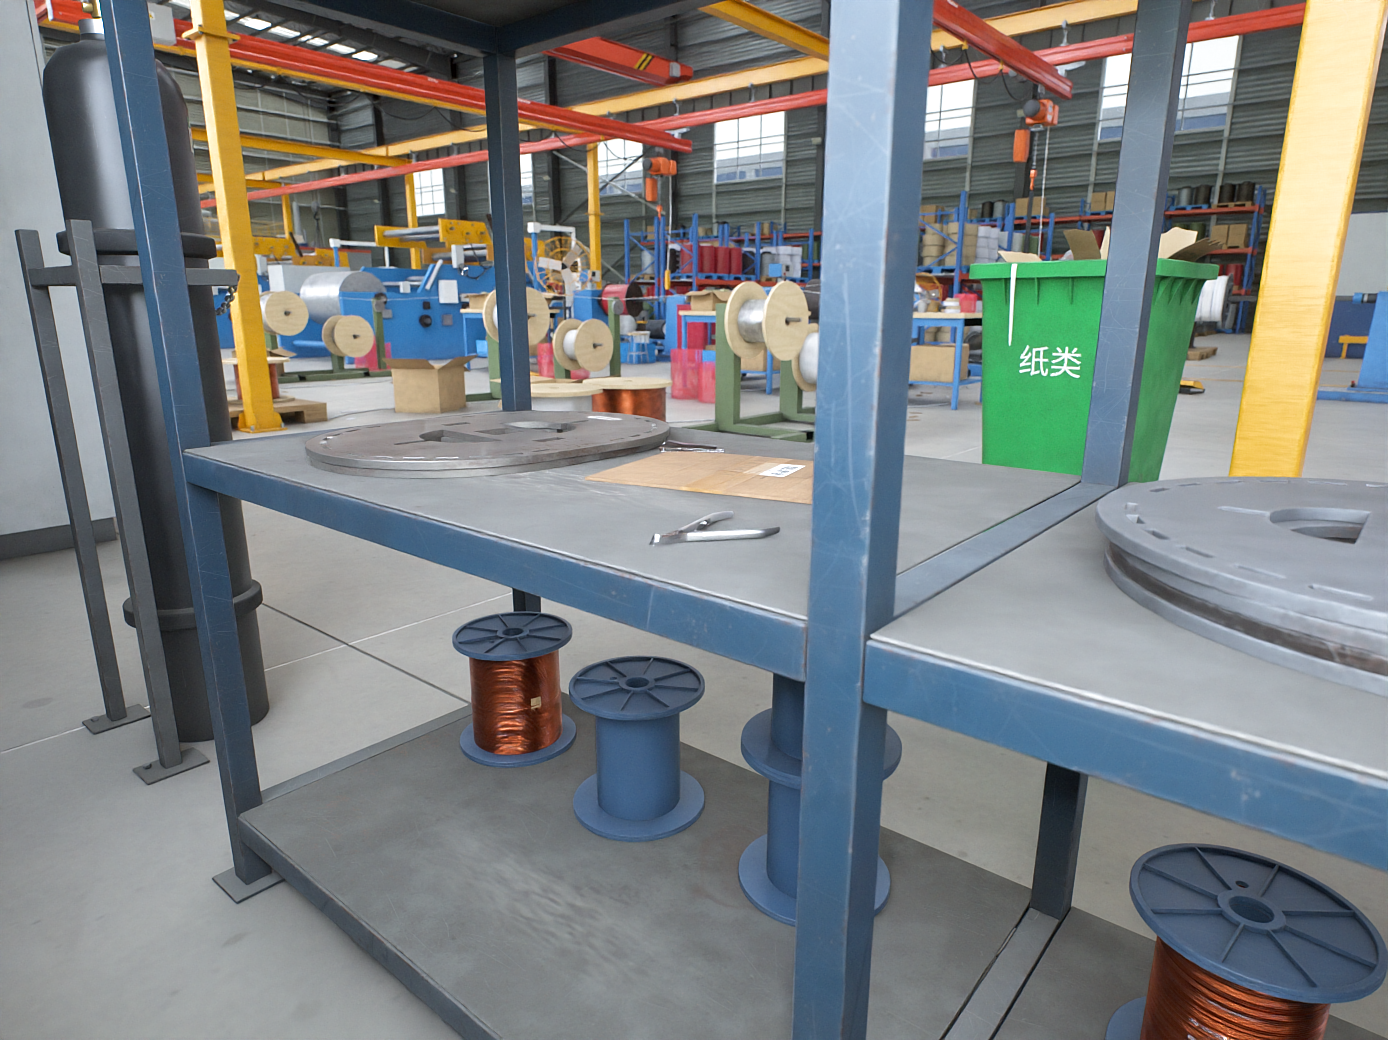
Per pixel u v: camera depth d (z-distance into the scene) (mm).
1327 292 2041
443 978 961
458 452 995
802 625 529
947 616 530
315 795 1319
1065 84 10078
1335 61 1950
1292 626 450
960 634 501
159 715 1599
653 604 609
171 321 1097
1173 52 811
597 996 937
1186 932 761
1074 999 934
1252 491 697
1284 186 2053
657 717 1163
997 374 2795
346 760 1421
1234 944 747
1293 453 2145
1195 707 410
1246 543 543
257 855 1305
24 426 2949
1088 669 453
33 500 3003
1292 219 2056
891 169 436
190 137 1575
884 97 429
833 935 560
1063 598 563
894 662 491
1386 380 7929
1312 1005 731
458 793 1325
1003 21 10326
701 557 652
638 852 1183
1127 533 567
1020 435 2791
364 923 1052
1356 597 449
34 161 2852
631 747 1210
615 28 1265
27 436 2960
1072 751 434
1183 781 402
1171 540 550
